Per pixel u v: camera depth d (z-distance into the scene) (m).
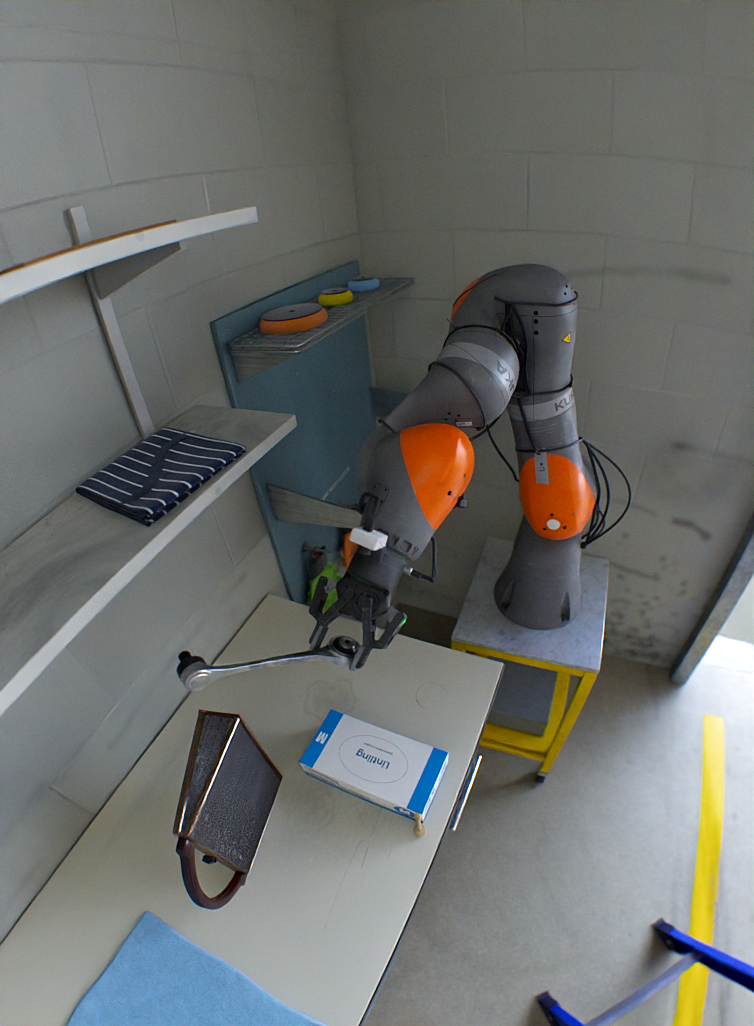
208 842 0.564
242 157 0.790
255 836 0.709
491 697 0.923
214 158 0.730
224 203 0.789
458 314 0.782
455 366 0.686
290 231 0.989
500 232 1.113
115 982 0.512
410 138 1.039
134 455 0.688
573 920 1.117
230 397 0.941
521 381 0.836
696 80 0.689
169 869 0.680
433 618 2.171
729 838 1.200
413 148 1.054
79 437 0.650
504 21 0.767
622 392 1.235
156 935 0.582
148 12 0.493
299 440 1.193
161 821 0.753
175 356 0.791
